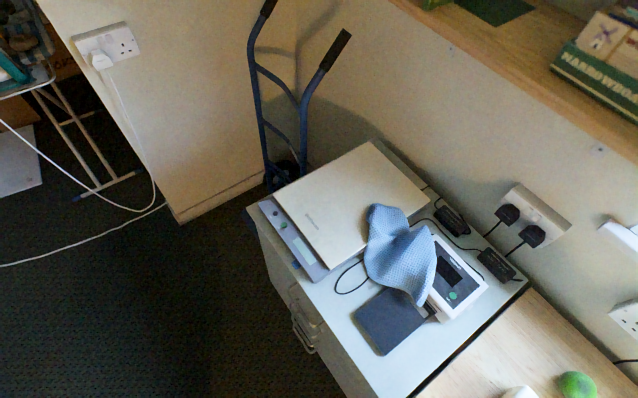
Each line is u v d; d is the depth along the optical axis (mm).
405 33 889
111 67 1017
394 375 760
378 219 900
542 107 690
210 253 1682
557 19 559
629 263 699
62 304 1518
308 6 1186
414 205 958
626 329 737
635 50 389
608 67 419
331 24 1128
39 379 1355
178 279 1603
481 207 969
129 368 1391
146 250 1676
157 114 1225
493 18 549
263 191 1899
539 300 869
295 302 918
